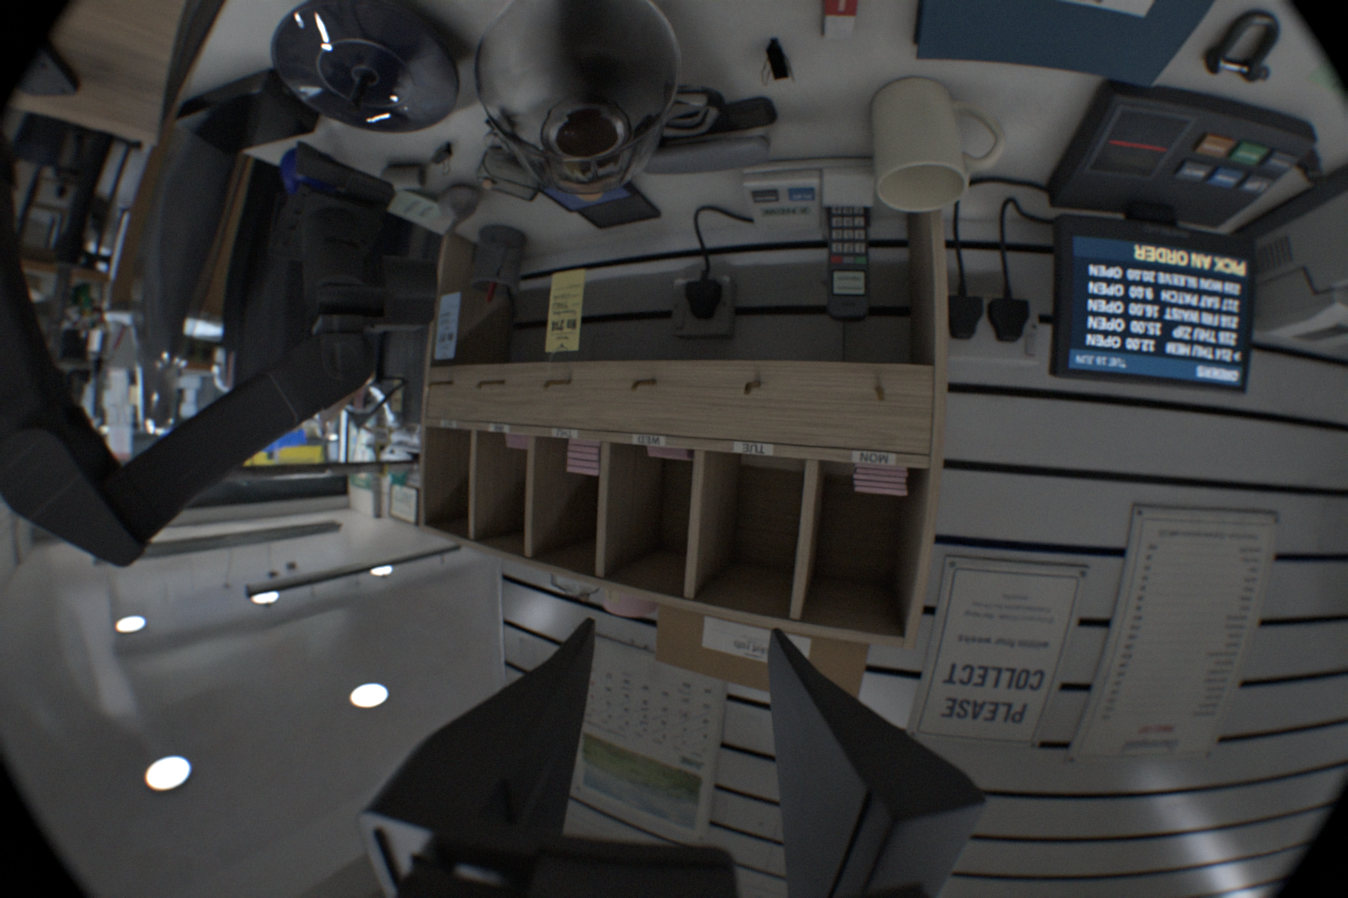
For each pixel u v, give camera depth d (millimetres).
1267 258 212
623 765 663
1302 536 243
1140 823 309
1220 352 243
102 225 794
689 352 622
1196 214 240
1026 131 276
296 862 652
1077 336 319
